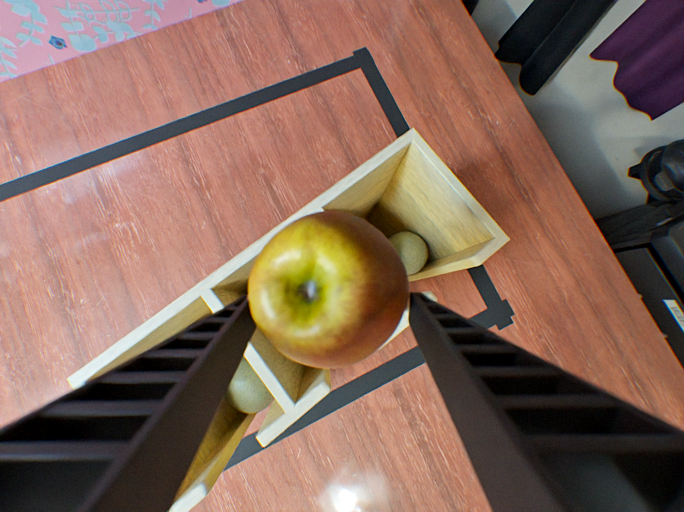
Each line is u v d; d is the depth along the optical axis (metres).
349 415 0.466
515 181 0.544
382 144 0.542
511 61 1.009
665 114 0.787
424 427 0.469
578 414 0.052
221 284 0.233
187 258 0.492
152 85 0.538
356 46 0.572
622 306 0.516
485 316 0.501
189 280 0.486
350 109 0.550
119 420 0.052
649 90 0.760
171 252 0.492
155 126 0.526
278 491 0.444
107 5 0.491
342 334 0.078
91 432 0.053
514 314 0.504
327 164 0.531
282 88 0.550
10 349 0.457
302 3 0.582
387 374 0.478
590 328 0.507
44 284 0.474
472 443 0.058
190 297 0.221
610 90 0.875
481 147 0.551
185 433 0.058
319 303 0.080
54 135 0.514
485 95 0.569
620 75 0.788
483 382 0.060
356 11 0.585
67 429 0.053
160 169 0.514
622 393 0.492
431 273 0.333
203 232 0.500
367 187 0.286
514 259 0.520
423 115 0.556
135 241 0.492
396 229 0.413
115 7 0.498
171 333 0.258
